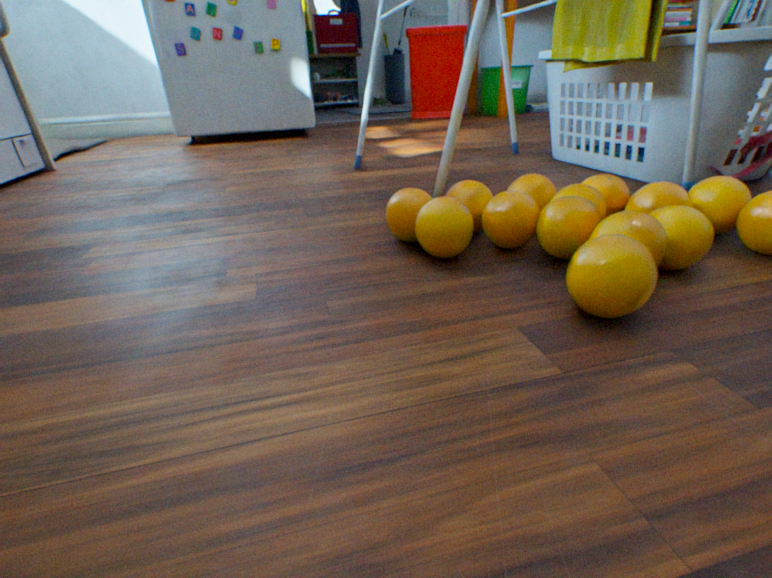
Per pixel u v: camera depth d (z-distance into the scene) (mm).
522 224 545
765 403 306
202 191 1013
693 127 698
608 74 914
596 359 360
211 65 1706
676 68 764
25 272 595
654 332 393
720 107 759
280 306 471
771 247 511
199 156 1533
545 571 210
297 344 401
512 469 264
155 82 2239
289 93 1820
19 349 415
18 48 2045
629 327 402
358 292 494
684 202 548
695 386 325
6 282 566
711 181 579
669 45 744
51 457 290
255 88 1780
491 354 373
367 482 260
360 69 3985
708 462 263
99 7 2053
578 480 255
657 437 282
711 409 303
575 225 501
